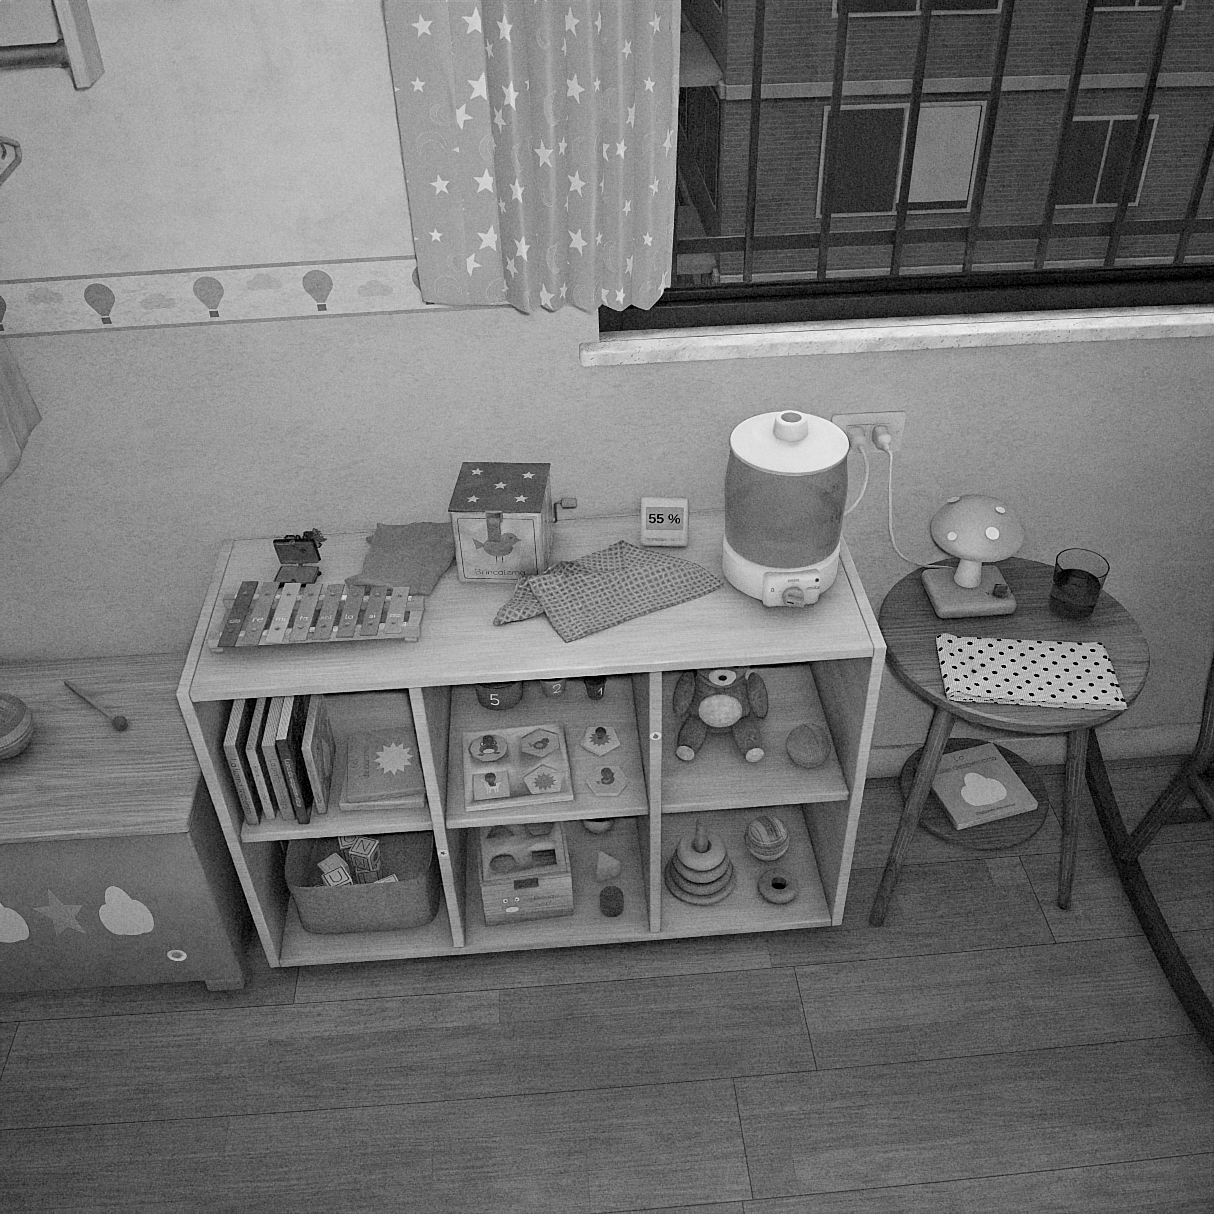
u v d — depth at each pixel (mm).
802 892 2036
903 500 1925
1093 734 2229
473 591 1733
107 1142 1764
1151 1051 1845
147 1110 1805
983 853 2166
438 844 1799
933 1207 1666
